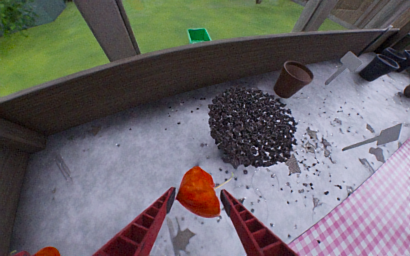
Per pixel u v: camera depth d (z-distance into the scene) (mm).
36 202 177
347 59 271
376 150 236
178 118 266
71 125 242
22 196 179
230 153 151
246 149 150
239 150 148
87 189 193
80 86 185
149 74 222
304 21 348
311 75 254
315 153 232
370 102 313
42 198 181
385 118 285
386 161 222
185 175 109
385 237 157
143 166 216
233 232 171
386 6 424
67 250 150
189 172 109
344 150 227
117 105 252
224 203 99
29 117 186
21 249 144
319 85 337
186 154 229
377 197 188
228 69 286
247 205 189
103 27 188
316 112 285
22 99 158
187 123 260
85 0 151
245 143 154
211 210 91
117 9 177
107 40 206
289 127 171
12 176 177
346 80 359
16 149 191
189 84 284
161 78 240
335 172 213
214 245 163
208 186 100
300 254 154
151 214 77
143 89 246
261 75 344
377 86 355
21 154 200
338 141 246
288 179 208
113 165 214
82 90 192
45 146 227
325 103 301
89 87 193
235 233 170
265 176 211
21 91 157
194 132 251
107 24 187
